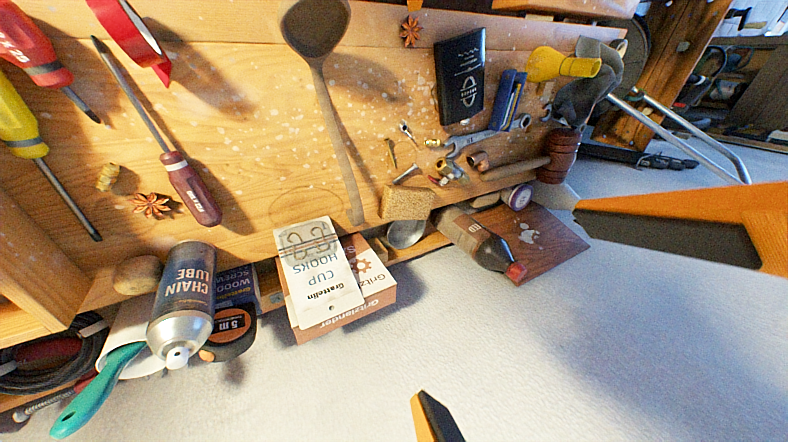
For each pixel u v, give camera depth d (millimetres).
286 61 300
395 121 408
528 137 597
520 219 728
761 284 604
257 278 455
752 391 406
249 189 352
